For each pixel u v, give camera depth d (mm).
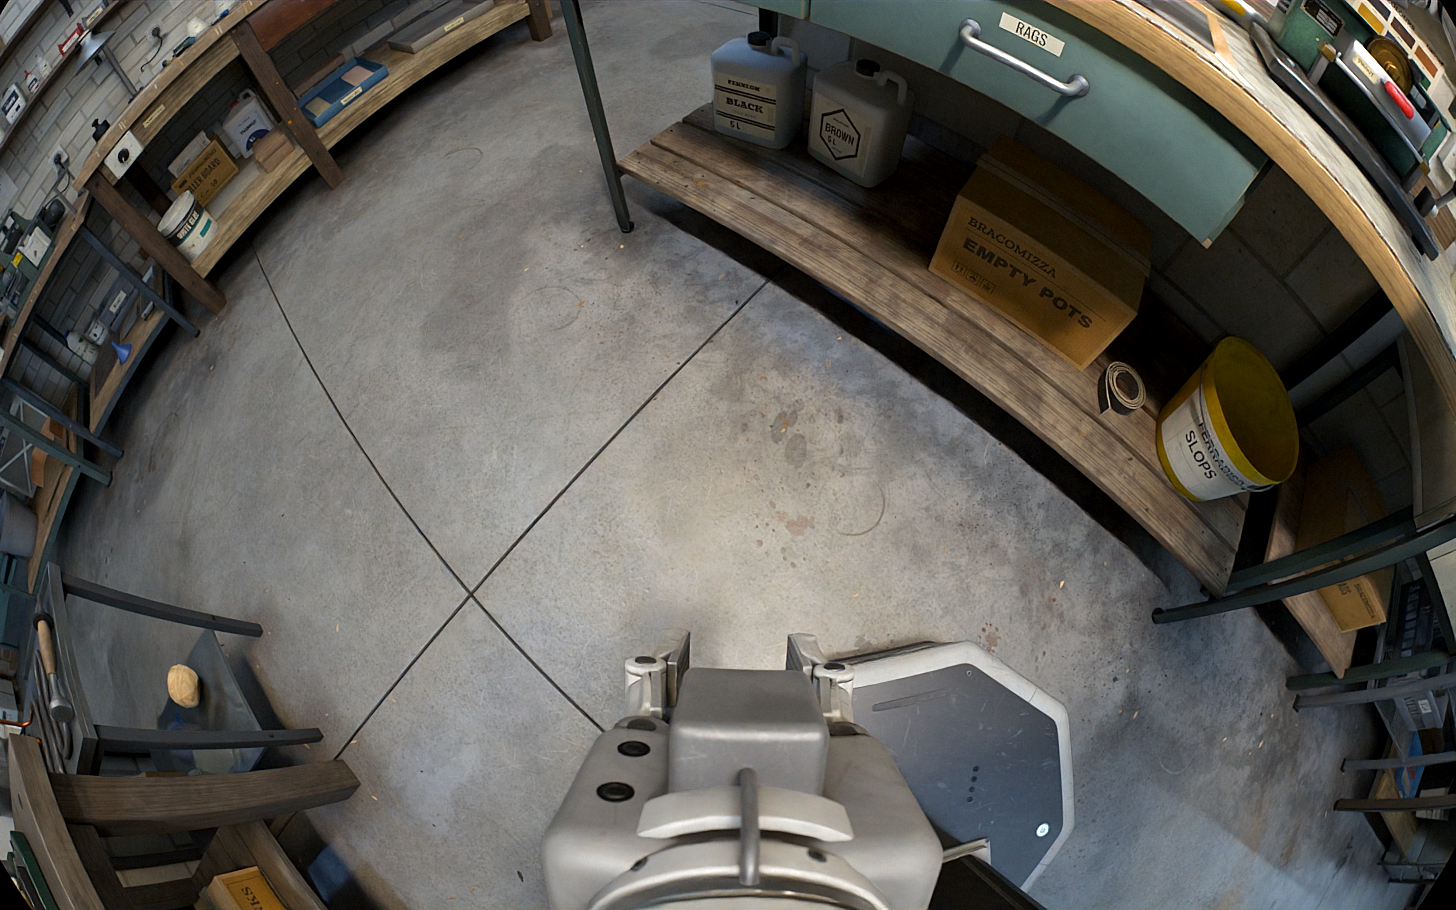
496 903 680
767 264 1180
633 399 1064
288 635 883
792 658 218
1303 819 502
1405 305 144
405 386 1106
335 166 1399
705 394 1062
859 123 871
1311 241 505
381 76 1350
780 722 95
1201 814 626
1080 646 831
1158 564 874
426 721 827
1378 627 642
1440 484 211
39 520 760
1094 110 323
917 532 940
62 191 584
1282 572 590
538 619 906
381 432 1064
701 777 91
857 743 121
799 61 874
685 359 1094
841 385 1058
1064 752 548
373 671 862
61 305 829
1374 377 461
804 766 91
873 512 959
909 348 1086
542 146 1407
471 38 1489
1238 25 303
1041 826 506
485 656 879
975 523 940
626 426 1044
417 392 1098
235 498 1015
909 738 581
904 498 966
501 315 1163
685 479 998
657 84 1510
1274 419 605
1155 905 551
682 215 1251
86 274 911
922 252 937
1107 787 708
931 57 399
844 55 1065
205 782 400
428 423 1066
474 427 1057
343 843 701
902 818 85
